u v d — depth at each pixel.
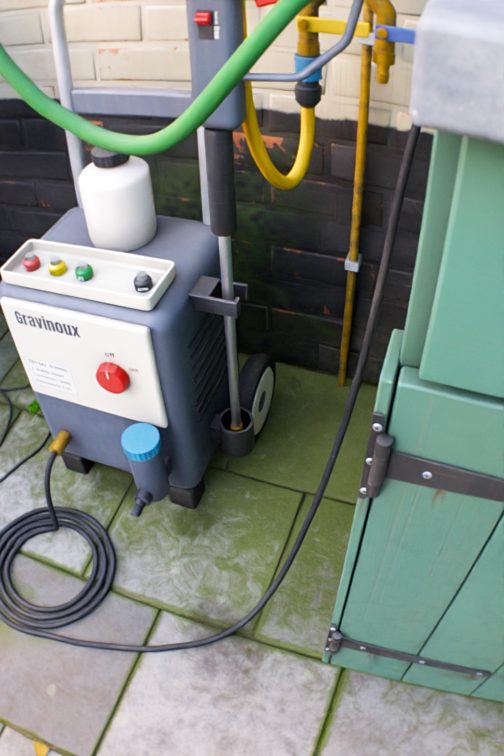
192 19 0.531
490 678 0.670
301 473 1.124
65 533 1.043
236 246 1.137
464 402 0.369
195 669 0.875
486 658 0.629
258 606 0.910
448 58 0.209
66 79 0.794
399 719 0.804
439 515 0.460
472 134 0.229
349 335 1.163
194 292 0.808
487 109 0.218
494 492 0.415
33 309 0.805
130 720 0.816
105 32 0.891
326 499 1.082
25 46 0.951
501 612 0.540
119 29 0.881
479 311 0.319
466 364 0.348
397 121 0.860
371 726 0.800
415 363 0.388
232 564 1.002
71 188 1.163
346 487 1.099
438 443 0.403
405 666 0.713
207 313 0.875
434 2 0.225
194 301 0.810
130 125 1.016
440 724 0.792
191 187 1.073
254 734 0.801
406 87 0.813
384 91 0.830
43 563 1.004
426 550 0.501
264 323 1.251
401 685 0.842
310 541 1.025
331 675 0.862
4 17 0.913
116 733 0.801
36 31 0.920
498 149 0.252
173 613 0.943
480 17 0.208
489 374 0.346
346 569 0.569
